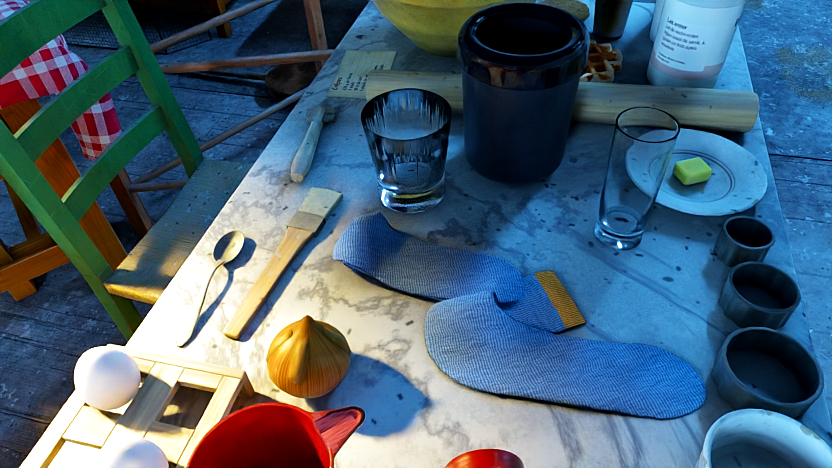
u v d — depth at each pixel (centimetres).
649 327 52.2
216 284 57.7
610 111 70.3
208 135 215.7
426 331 52.2
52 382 145.9
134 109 229.7
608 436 45.4
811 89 220.4
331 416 35.0
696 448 44.5
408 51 88.0
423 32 79.3
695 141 67.9
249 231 62.7
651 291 54.9
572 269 57.2
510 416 46.8
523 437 45.6
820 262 162.3
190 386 46.9
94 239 155.8
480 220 62.4
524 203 63.9
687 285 55.2
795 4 267.7
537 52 65.4
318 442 35.1
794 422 40.8
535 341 50.8
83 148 133.7
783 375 48.4
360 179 67.9
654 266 57.0
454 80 73.1
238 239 61.3
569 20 59.0
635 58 83.9
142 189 167.3
